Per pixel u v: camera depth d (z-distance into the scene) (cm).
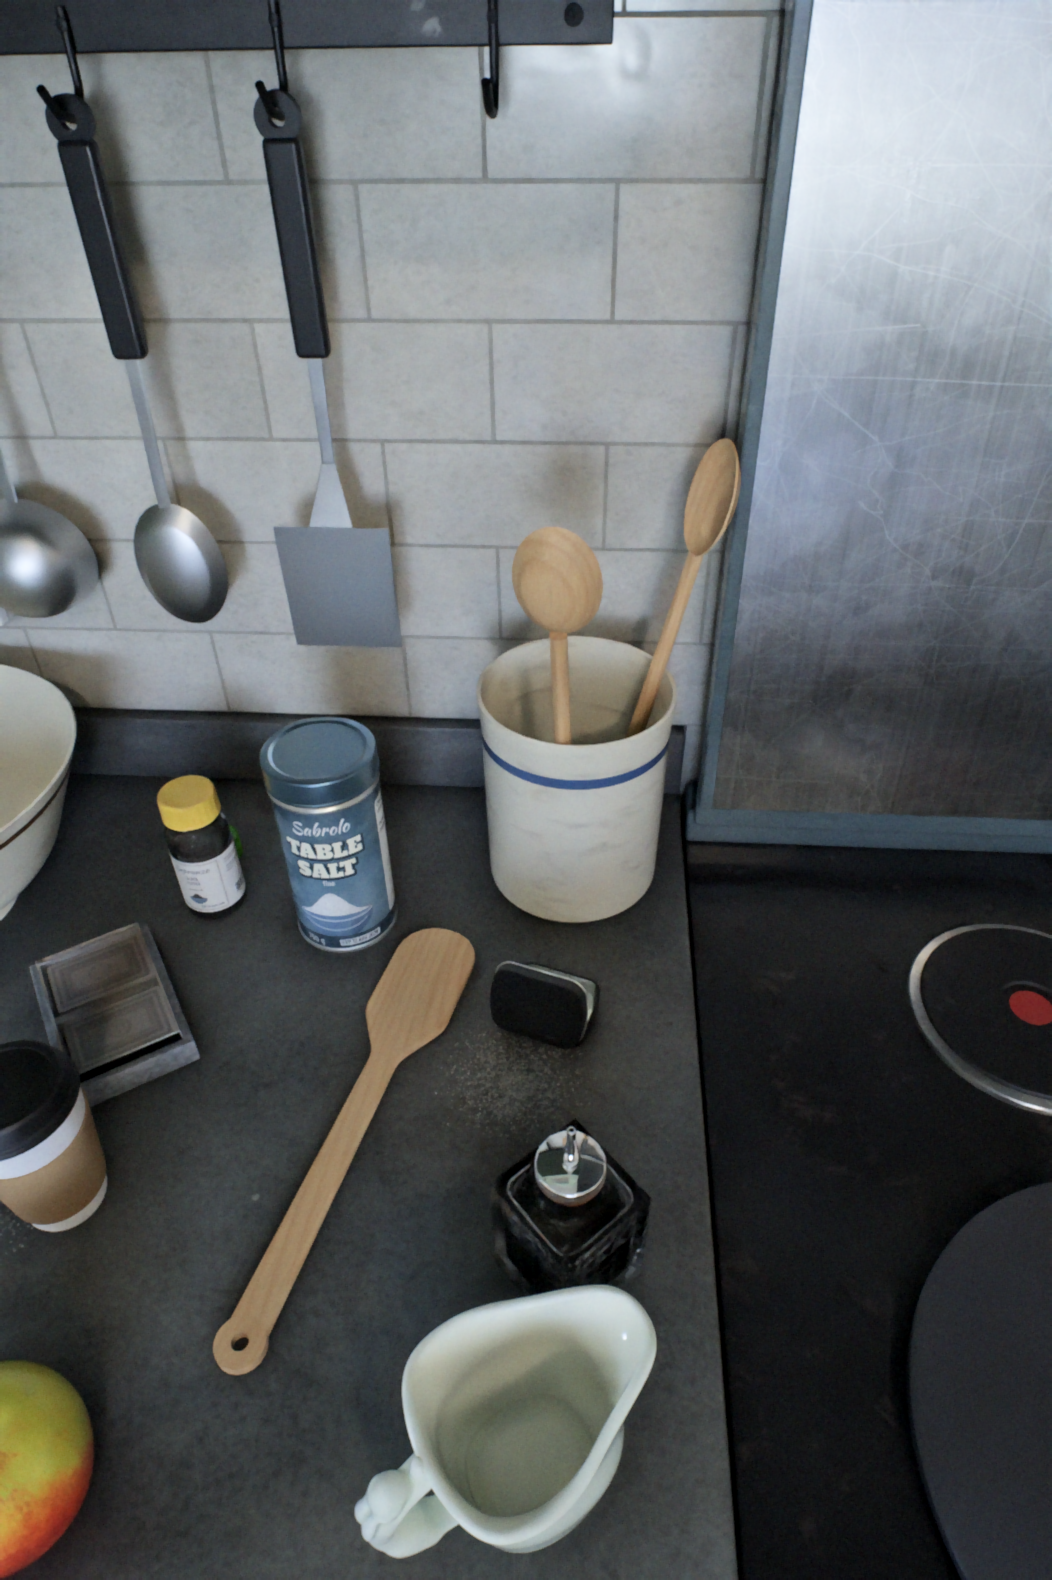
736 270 57.6
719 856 79.1
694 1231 52.9
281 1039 62.9
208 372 63.4
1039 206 51.2
